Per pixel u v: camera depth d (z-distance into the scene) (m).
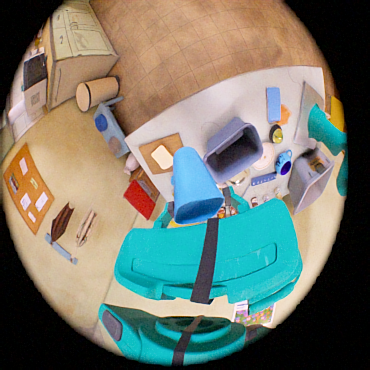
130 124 1.366
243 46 0.519
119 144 1.049
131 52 0.803
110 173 1.141
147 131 0.490
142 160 0.607
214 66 0.753
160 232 0.103
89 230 0.660
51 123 0.485
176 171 0.145
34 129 0.278
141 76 0.968
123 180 1.297
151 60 0.846
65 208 0.512
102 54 0.583
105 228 0.878
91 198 0.841
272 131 0.298
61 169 0.587
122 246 0.097
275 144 0.332
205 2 0.318
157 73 0.924
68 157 0.679
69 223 0.532
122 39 0.695
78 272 0.369
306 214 0.227
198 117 0.394
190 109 0.385
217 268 0.054
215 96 0.331
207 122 0.395
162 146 0.481
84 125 0.892
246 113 0.323
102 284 0.511
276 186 0.446
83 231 0.602
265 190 0.489
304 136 0.211
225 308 0.217
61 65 0.253
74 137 0.764
